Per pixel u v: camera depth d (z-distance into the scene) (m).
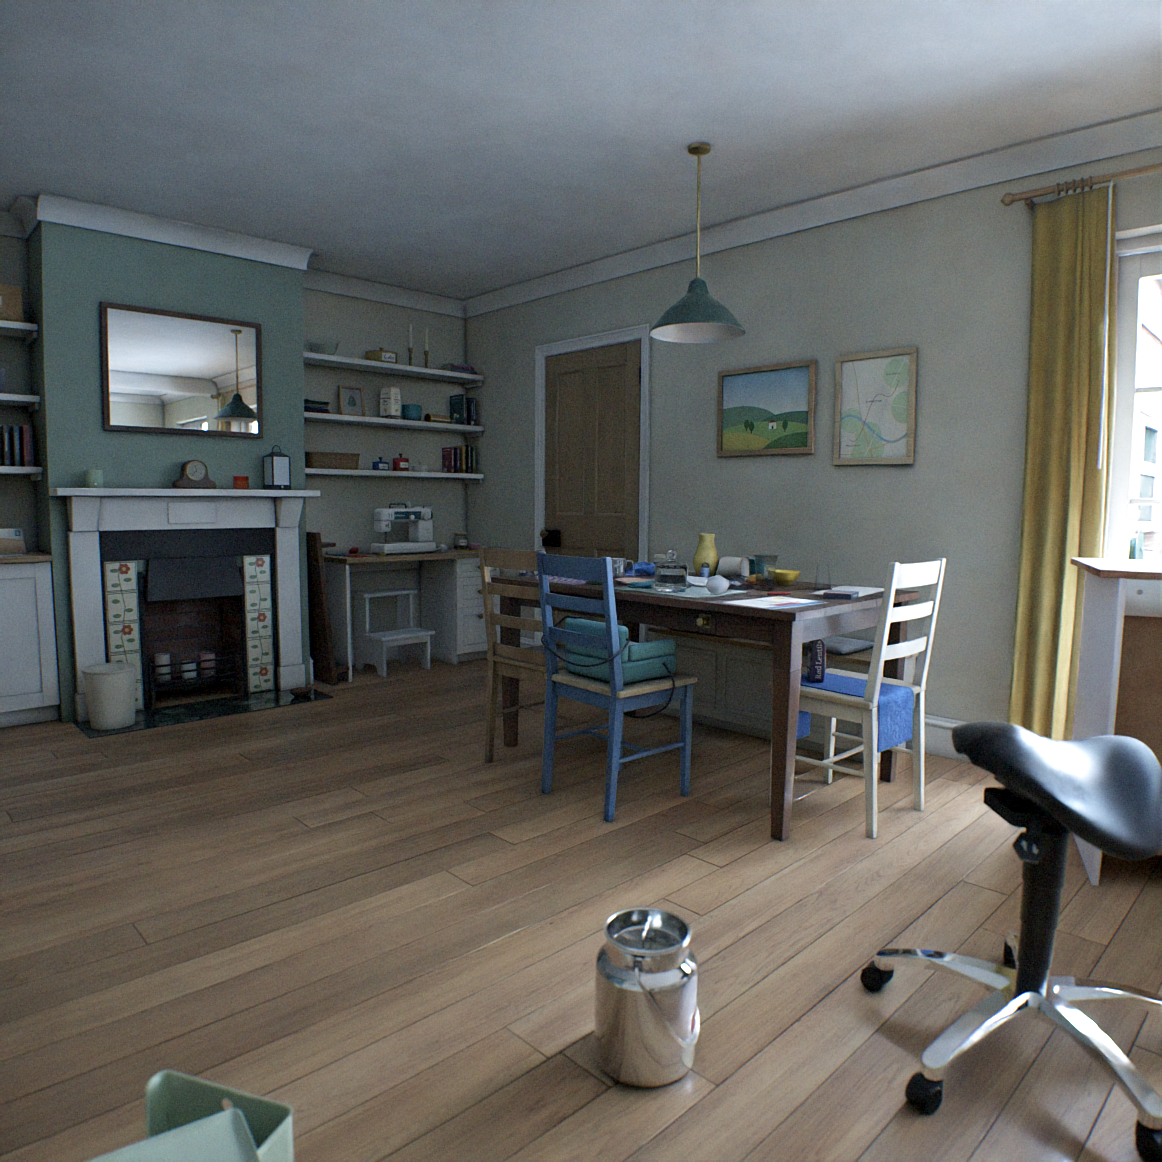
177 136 2.958
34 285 3.709
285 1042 1.551
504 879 2.279
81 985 1.707
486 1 2.157
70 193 3.482
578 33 2.316
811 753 3.466
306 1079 1.448
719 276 4.101
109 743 3.475
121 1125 1.308
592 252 4.457
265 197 3.607
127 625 3.945
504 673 3.264
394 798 2.899
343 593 4.734
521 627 3.119
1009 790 1.562
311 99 2.704
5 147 2.980
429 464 5.558
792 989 1.752
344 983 1.759
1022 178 3.036
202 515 4.132
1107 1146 1.269
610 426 4.739
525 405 5.260
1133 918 2.025
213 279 4.111
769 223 3.834
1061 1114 1.349
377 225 4.010
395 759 3.342
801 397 3.801
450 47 2.391
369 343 5.163
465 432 5.719
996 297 3.146
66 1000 1.649
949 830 2.626
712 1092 1.432
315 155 3.165
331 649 4.631
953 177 3.201
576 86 2.631
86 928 1.945
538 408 5.147
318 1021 1.623
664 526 4.479
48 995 1.663
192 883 2.207
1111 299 2.746
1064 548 2.894
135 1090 1.395
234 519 4.259
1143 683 2.142
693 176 3.379
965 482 3.291
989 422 3.204
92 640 3.806
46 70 2.437
